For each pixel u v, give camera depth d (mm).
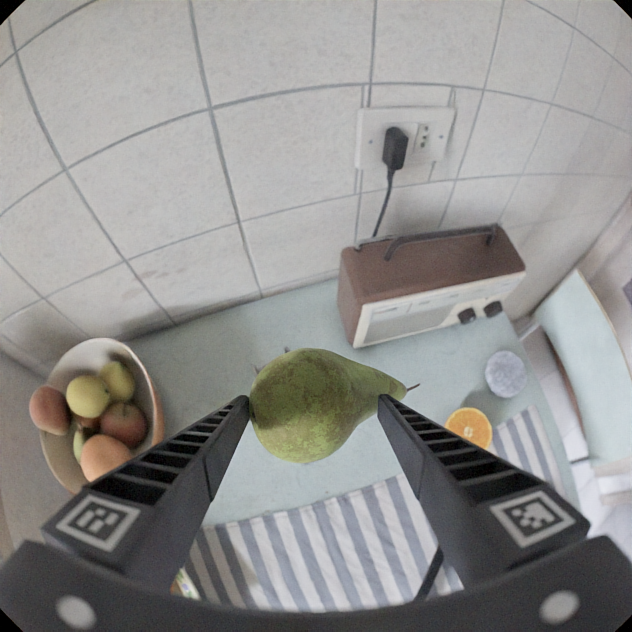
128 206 279
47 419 285
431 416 414
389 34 198
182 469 79
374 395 167
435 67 237
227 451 117
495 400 419
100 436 302
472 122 312
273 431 140
